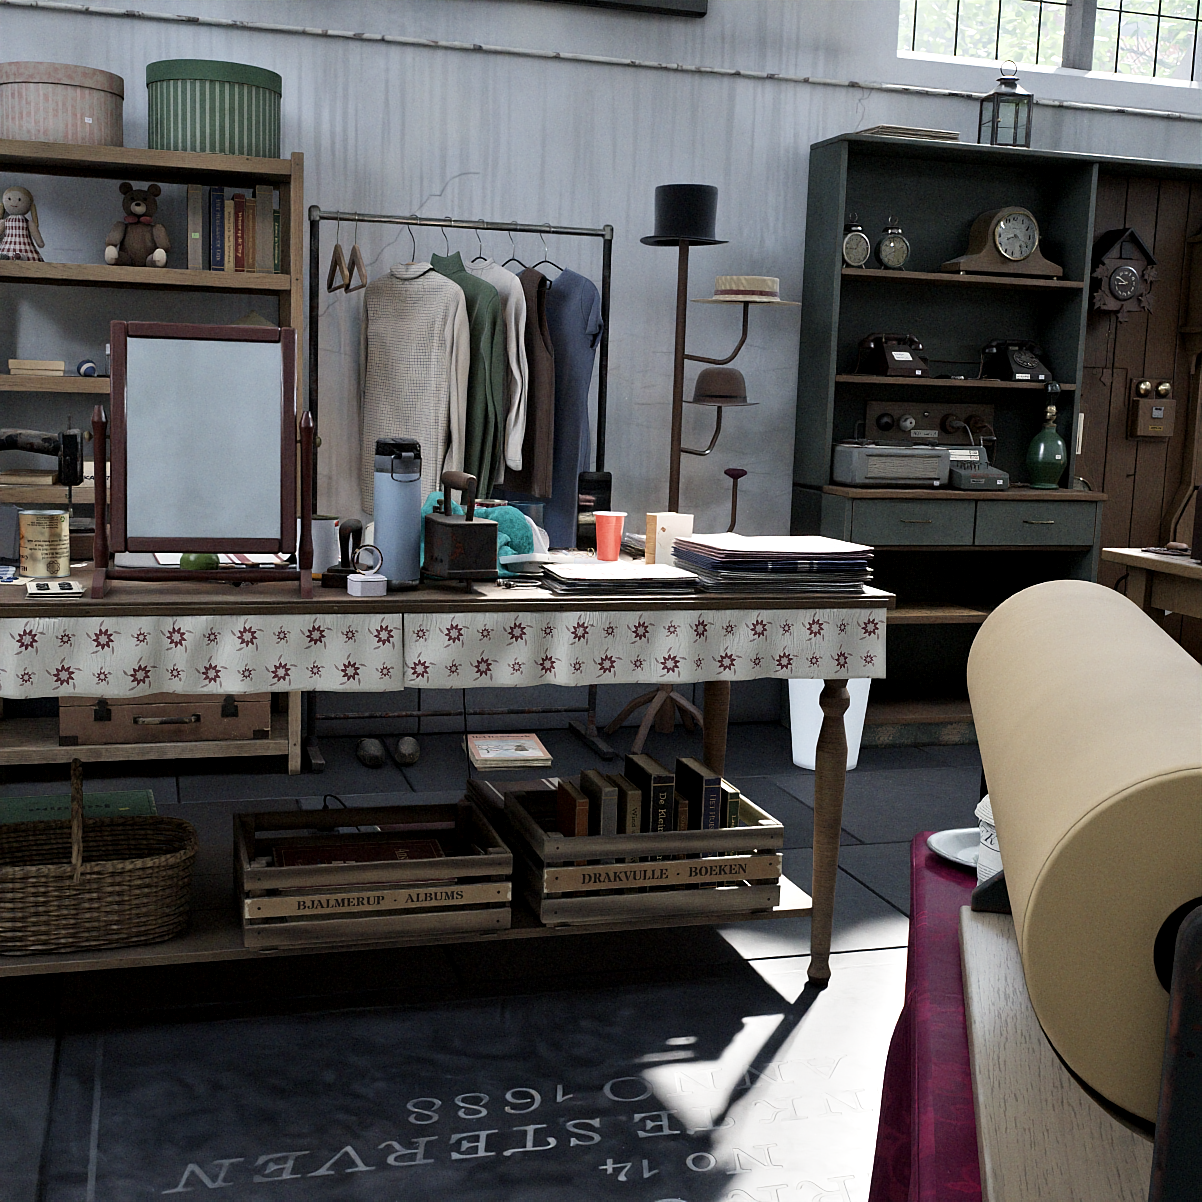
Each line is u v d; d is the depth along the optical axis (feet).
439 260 14.398
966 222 16.571
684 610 8.630
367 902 8.540
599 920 9.029
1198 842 1.592
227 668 7.915
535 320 14.206
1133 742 1.754
